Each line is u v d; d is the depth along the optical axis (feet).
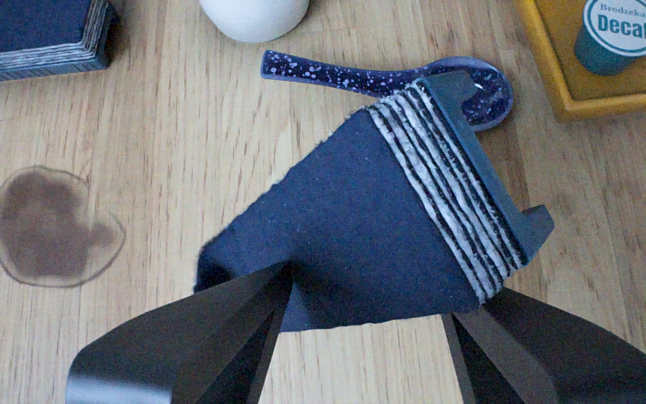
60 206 0.881
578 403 0.214
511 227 0.326
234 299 0.347
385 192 0.316
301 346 0.769
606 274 0.753
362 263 0.380
